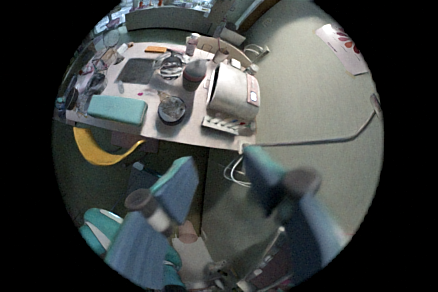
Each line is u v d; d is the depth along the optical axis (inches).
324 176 5.53
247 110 13.79
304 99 8.97
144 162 32.45
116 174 25.42
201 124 13.56
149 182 25.71
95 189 16.26
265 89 16.41
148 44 9.95
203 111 14.07
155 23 24.99
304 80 8.48
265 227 10.17
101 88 6.14
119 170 26.51
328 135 5.86
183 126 12.78
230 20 38.58
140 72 10.05
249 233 12.32
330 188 4.31
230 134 15.34
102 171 21.35
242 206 16.83
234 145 15.76
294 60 9.24
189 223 34.17
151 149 19.89
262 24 14.40
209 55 15.32
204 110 14.15
